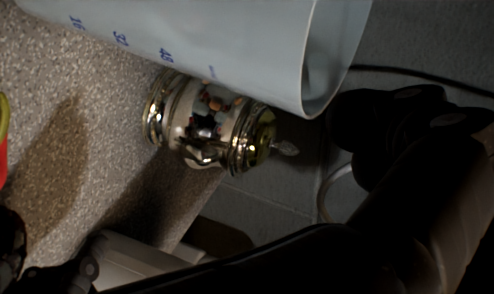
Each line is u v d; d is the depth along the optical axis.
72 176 0.703
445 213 0.109
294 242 0.098
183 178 0.936
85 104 0.684
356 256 0.095
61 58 0.629
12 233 0.609
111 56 0.697
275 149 1.063
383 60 0.905
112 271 0.736
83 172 0.718
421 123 0.135
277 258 0.095
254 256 0.096
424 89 0.153
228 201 1.169
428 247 0.105
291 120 1.020
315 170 1.055
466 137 0.126
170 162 0.886
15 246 0.615
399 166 0.120
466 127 0.128
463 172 0.117
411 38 0.873
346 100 0.162
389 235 0.102
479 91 0.877
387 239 0.101
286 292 0.091
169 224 0.942
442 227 0.107
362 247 0.096
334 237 0.097
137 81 0.755
